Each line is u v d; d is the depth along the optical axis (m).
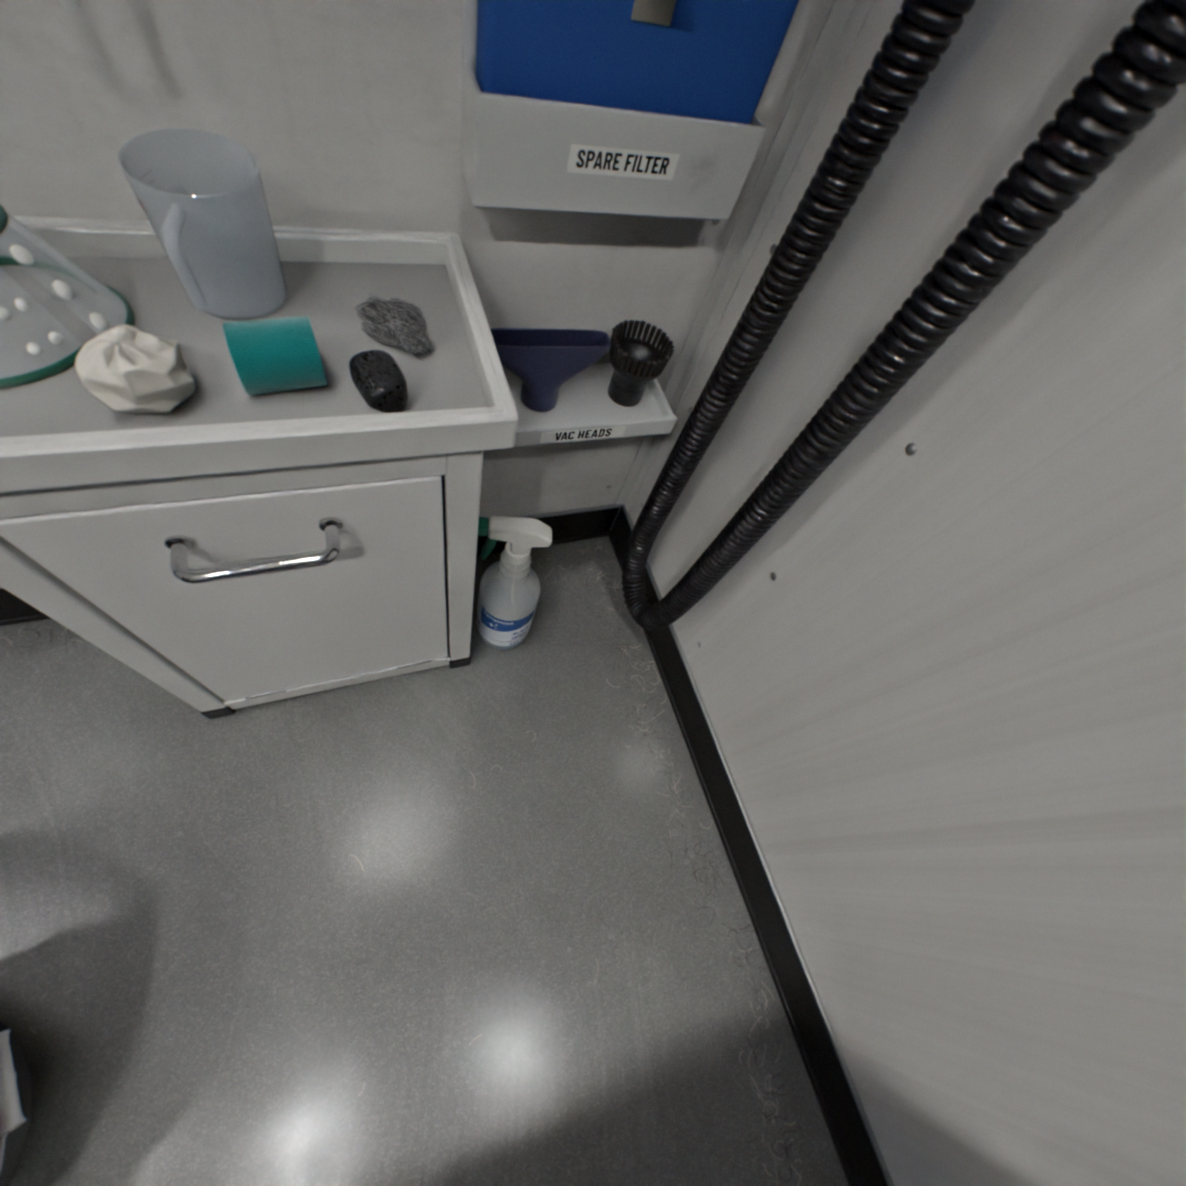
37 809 0.660
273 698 0.751
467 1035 0.645
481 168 0.383
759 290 0.465
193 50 0.327
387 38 0.347
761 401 0.573
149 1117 0.562
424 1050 0.631
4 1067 0.494
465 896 0.710
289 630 0.593
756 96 0.402
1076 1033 0.379
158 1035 0.591
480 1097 0.622
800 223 0.410
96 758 0.697
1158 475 0.289
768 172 0.495
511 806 0.773
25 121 0.333
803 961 0.669
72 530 0.375
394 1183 0.576
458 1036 0.643
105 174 0.366
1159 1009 0.330
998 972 0.427
